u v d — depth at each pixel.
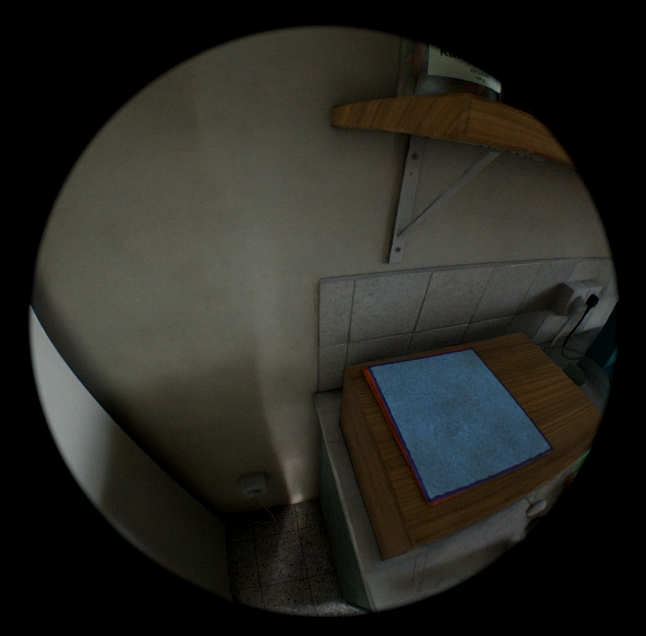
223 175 0.296
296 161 0.306
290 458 0.817
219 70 0.227
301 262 0.394
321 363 0.548
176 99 0.233
